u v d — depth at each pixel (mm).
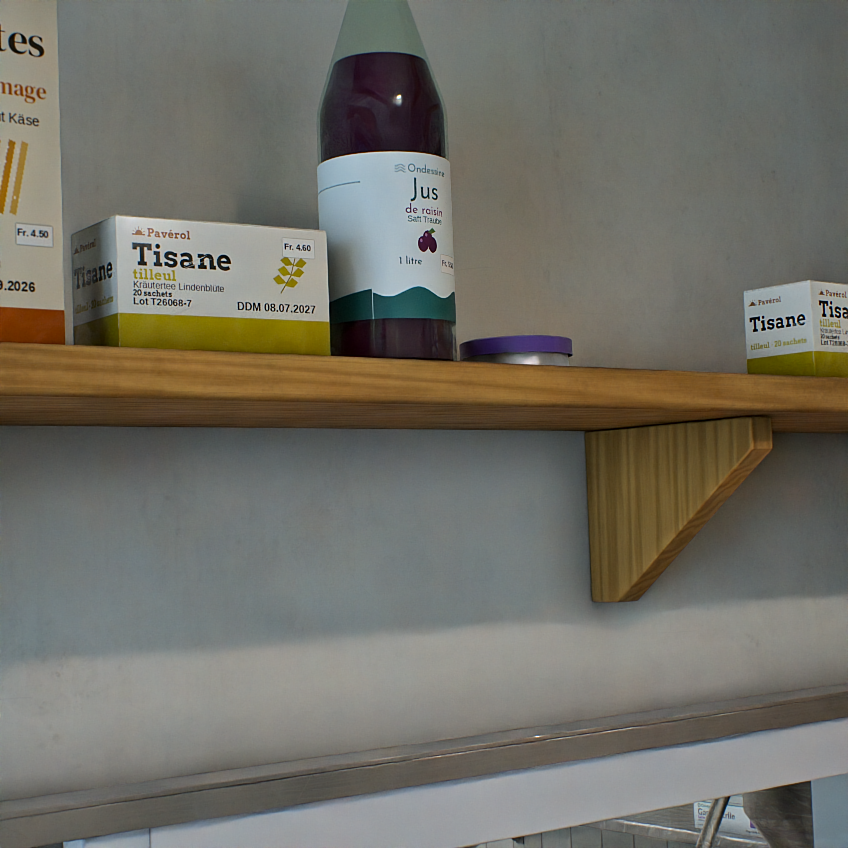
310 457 1153
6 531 1010
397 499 1197
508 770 1189
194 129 1113
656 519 1253
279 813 1074
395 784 1126
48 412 921
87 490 1046
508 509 1262
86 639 1038
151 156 1091
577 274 1325
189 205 1107
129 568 1060
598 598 1301
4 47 851
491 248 1270
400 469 1201
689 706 1359
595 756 1242
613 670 1319
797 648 1459
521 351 1072
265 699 1116
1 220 844
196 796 1030
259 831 1064
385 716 1177
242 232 928
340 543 1163
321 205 1024
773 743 1376
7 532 1010
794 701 1387
